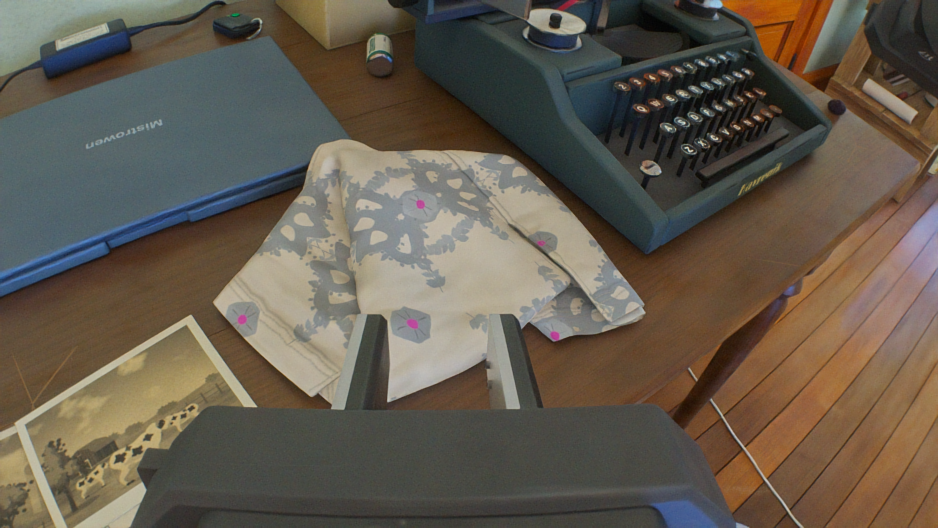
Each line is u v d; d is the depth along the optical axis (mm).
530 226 389
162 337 311
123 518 238
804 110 512
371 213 348
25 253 319
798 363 1261
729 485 1041
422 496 89
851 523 982
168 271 349
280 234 352
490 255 351
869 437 1126
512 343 153
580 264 364
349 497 88
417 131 474
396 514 88
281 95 459
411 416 106
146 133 413
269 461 94
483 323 322
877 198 485
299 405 296
